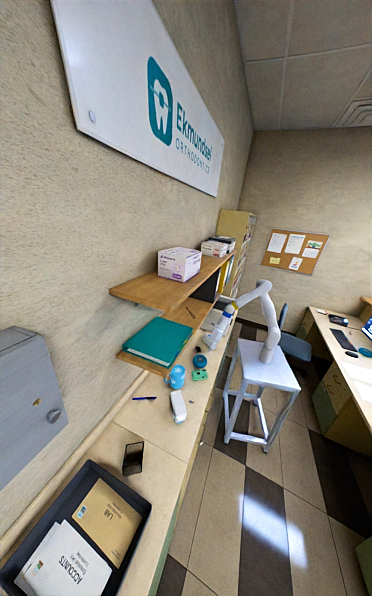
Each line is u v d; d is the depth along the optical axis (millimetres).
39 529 686
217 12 1023
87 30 476
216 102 1250
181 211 1148
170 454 901
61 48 439
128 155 652
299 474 1664
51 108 453
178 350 952
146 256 914
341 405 1717
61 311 580
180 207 1123
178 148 921
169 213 1020
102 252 662
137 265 865
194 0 839
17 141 413
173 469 857
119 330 869
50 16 431
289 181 2607
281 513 1451
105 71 528
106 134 561
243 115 1904
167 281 884
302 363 2899
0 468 467
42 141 448
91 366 766
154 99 708
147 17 620
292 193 2643
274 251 2987
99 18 496
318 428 2035
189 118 954
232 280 2208
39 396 495
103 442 916
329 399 1910
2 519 627
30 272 481
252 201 2841
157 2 669
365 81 1625
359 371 1842
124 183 682
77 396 745
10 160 408
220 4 1034
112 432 954
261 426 1952
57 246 522
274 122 2312
